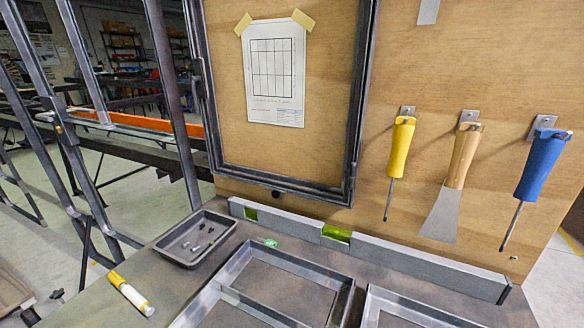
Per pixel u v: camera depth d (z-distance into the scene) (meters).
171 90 0.652
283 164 0.582
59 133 1.031
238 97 0.564
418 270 0.454
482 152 0.388
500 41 0.328
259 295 0.434
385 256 0.475
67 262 1.627
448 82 0.372
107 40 7.318
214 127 0.628
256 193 0.665
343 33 0.411
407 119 0.358
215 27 0.519
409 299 0.397
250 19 0.475
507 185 0.390
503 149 0.374
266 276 0.471
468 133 0.351
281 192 0.618
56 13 5.957
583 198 2.244
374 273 0.473
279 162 0.585
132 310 0.411
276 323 0.385
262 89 0.525
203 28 0.525
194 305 0.403
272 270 0.484
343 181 0.517
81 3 6.605
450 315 0.373
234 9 0.483
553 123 0.335
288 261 0.497
